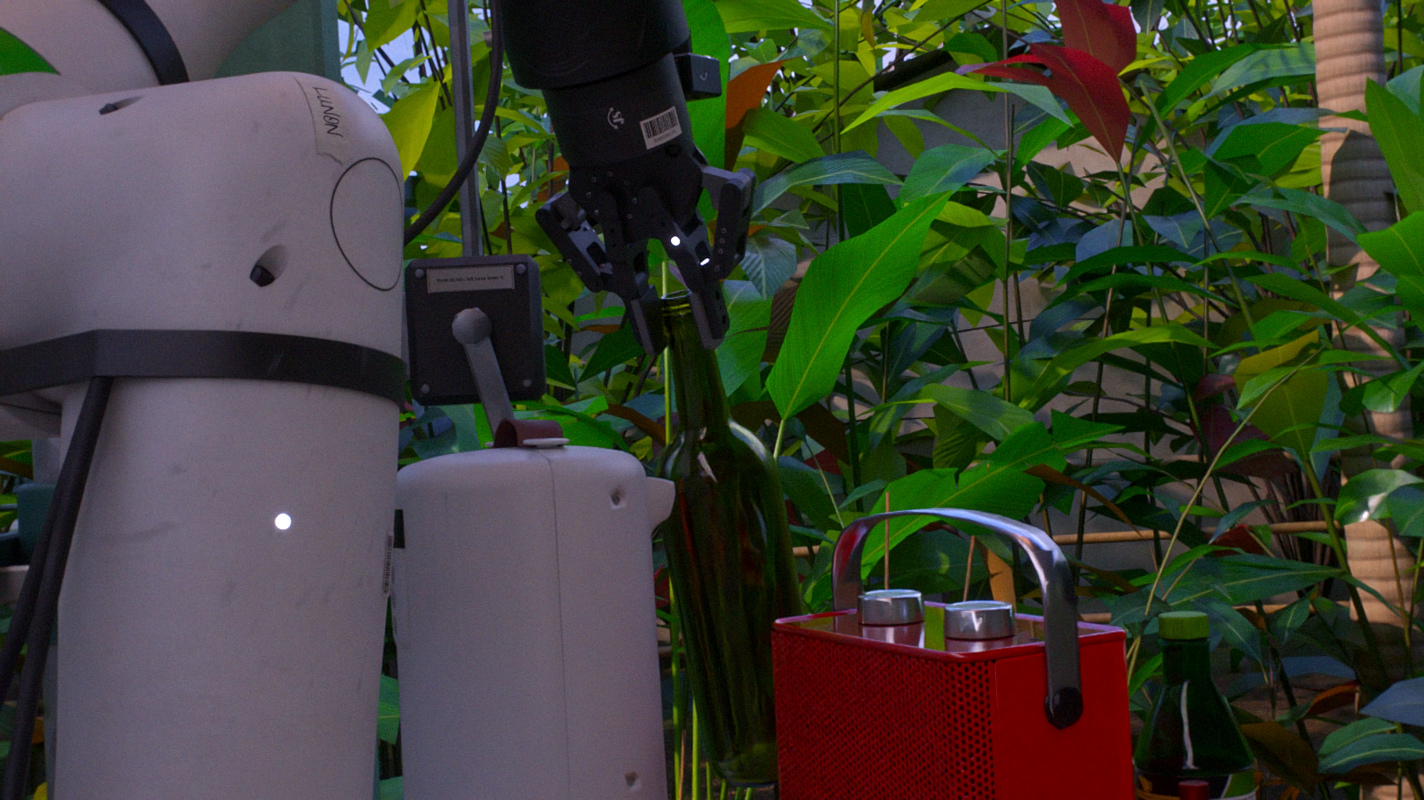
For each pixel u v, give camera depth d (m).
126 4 0.760
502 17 0.969
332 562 0.559
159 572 0.540
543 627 0.907
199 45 0.810
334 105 0.581
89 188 0.567
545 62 0.962
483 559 0.907
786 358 3.781
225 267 0.553
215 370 0.546
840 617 1.034
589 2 0.944
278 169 0.563
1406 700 2.826
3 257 0.576
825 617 1.037
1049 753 0.899
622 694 0.928
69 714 0.551
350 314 0.572
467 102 1.267
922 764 0.902
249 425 0.548
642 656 0.945
